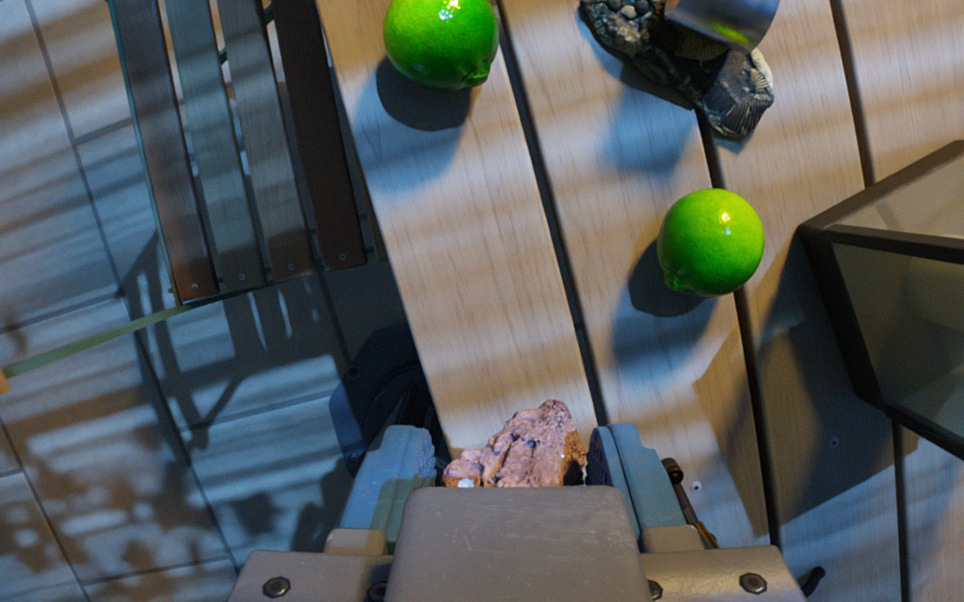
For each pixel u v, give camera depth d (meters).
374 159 0.315
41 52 0.978
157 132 0.582
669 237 0.289
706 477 0.356
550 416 0.165
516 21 0.303
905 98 0.313
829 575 0.374
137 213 1.039
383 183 0.318
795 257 0.330
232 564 1.186
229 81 1.000
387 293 1.080
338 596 0.088
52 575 1.186
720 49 0.287
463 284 0.329
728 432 0.350
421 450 0.142
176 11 0.559
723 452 0.353
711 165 0.331
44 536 1.167
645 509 0.115
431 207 0.321
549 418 0.165
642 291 0.332
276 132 0.587
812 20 0.304
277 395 1.111
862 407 0.350
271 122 0.584
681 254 0.283
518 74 0.314
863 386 0.329
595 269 0.329
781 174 0.321
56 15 0.965
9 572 1.183
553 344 0.337
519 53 0.306
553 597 0.062
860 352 0.314
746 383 0.345
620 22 0.292
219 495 1.153
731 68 0.296
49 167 1.018
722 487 0.357
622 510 0.076
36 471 1.137
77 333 1.081
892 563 0.374
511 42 0.306
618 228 0.325
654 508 0.115
